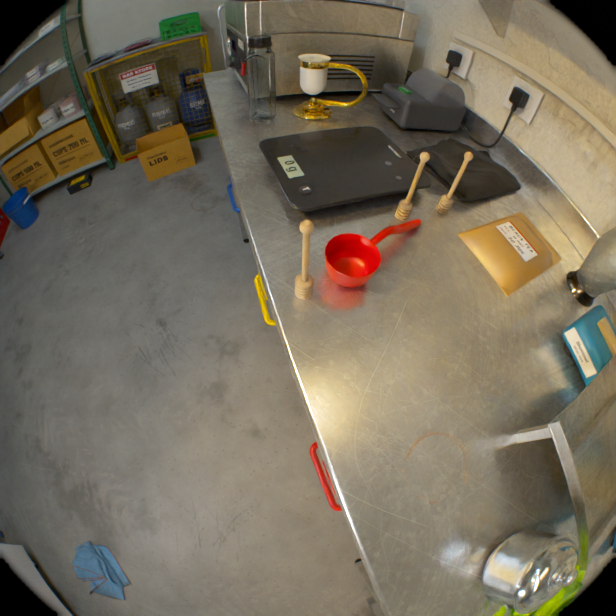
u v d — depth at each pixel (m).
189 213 1.557
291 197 0.365
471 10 0.349
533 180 0.449
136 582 0.684
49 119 1.209
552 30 0.204
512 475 0.232
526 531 0.178
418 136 0.524
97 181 1.739
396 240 0.371
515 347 0.303
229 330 1.225
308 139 0.442
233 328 1.230
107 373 1.094
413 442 0.252
